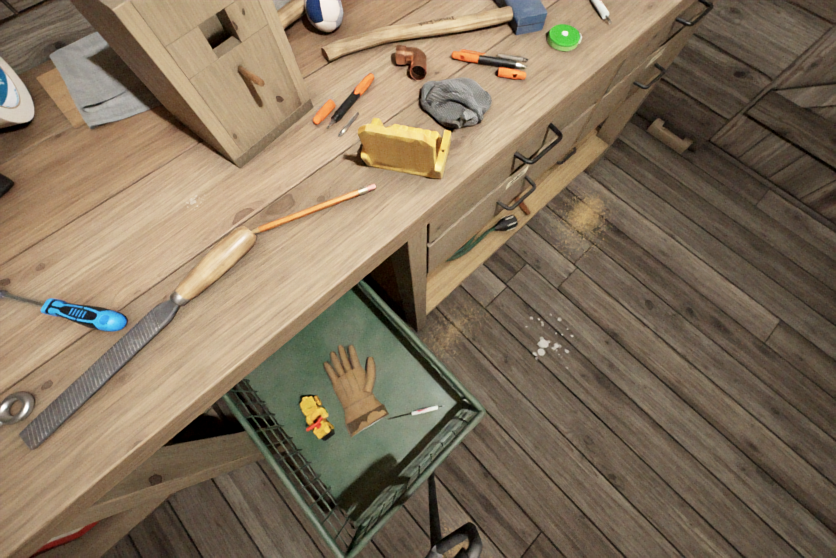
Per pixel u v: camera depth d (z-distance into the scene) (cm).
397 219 41.6
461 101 44.5
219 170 43.7
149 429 33.2
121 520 100.4
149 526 105.9
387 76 49.6
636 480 111.9
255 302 37.8
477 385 121.5
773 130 138.9
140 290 38.1
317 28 51.1
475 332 128.0
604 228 143.9
